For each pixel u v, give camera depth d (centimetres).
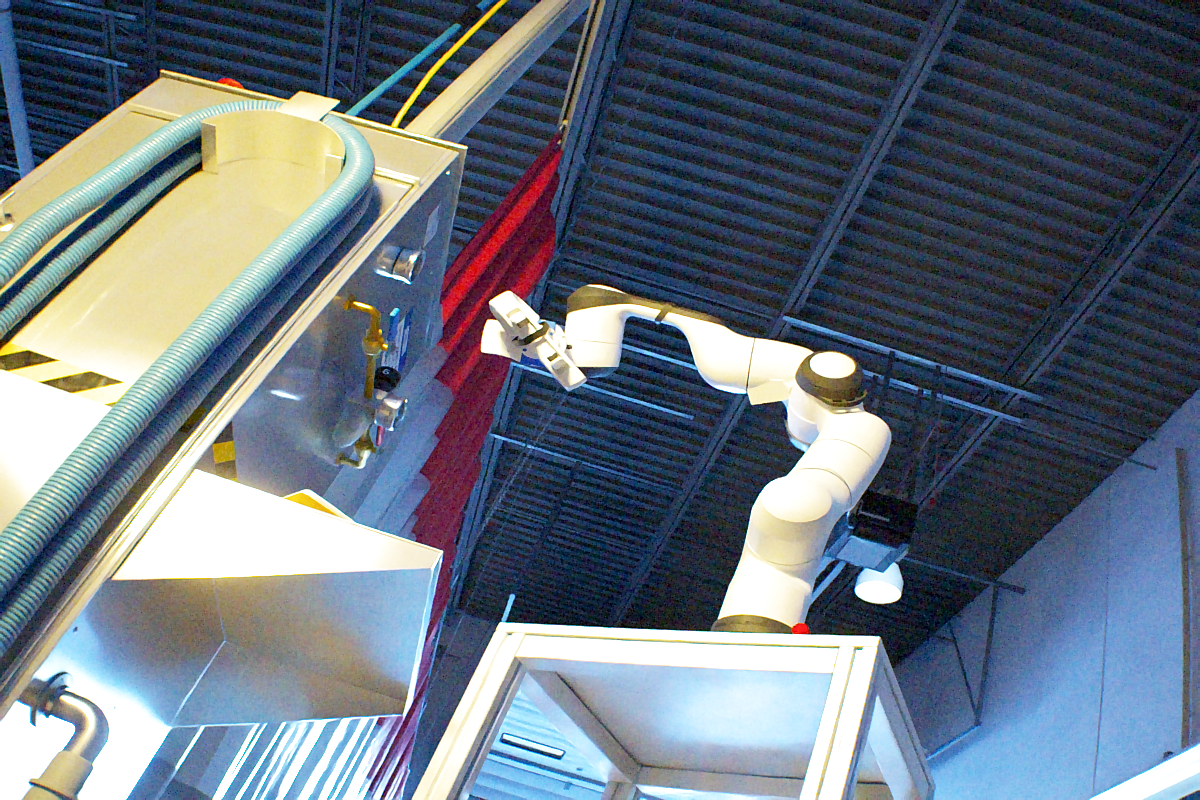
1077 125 573.3
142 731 151.3
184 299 151.2
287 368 151.8
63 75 740.6
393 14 633.1
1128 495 739.7
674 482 930.5
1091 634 699.3
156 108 182.8
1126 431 735.6
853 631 1049.7
